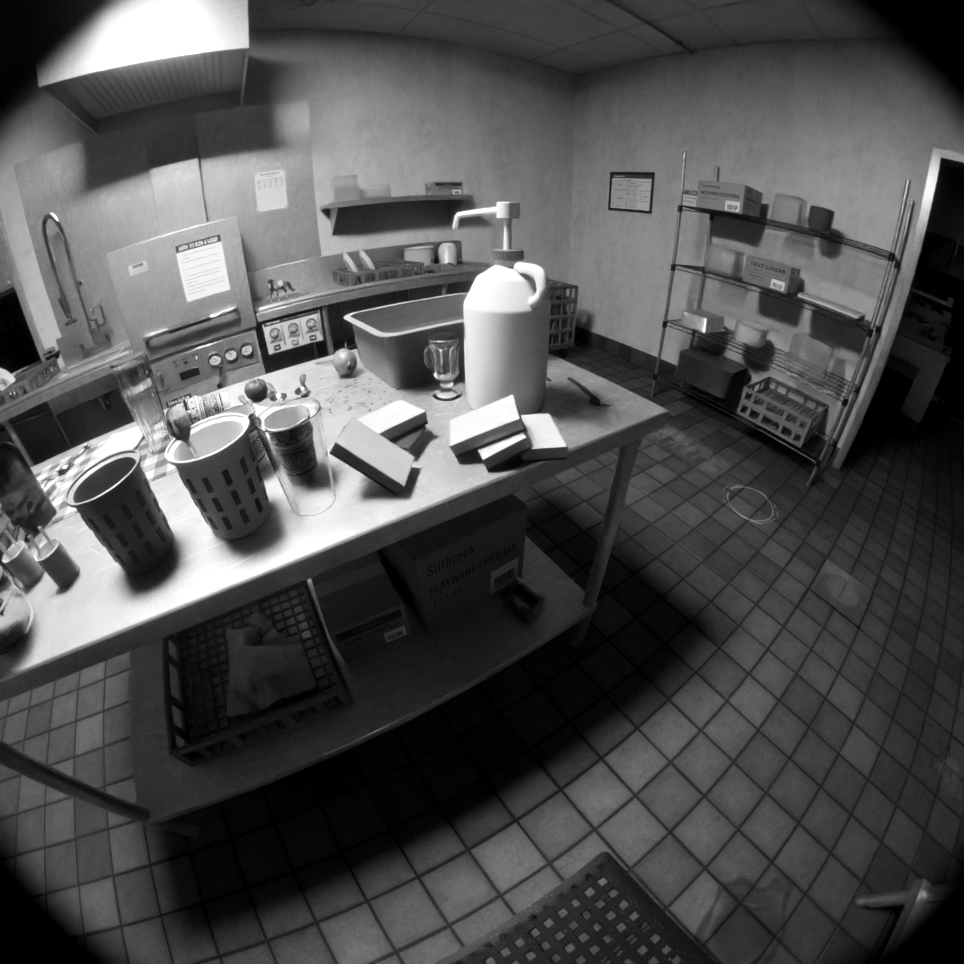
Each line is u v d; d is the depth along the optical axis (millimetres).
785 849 663
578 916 622
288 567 445
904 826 581
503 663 1012
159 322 1513
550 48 1968
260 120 1669
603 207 3040
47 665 280
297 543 468
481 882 713
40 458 1641
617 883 683
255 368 1982
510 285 587
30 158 935
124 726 908
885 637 1156
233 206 1915
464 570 1029
